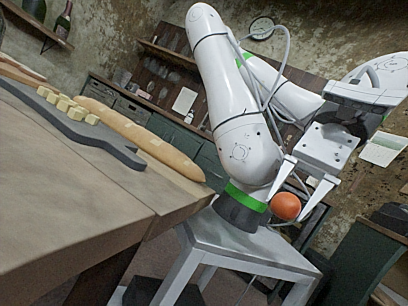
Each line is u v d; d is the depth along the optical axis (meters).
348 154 0.338
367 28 2.022
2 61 0.659
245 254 0.442
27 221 0.150
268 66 0.636
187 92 2.524
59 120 0.373
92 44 2.184
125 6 2.280
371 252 1.535
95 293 0.506
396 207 1.641
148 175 0.395
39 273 0.140
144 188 0.323
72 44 2.028
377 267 1.443
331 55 2.075
